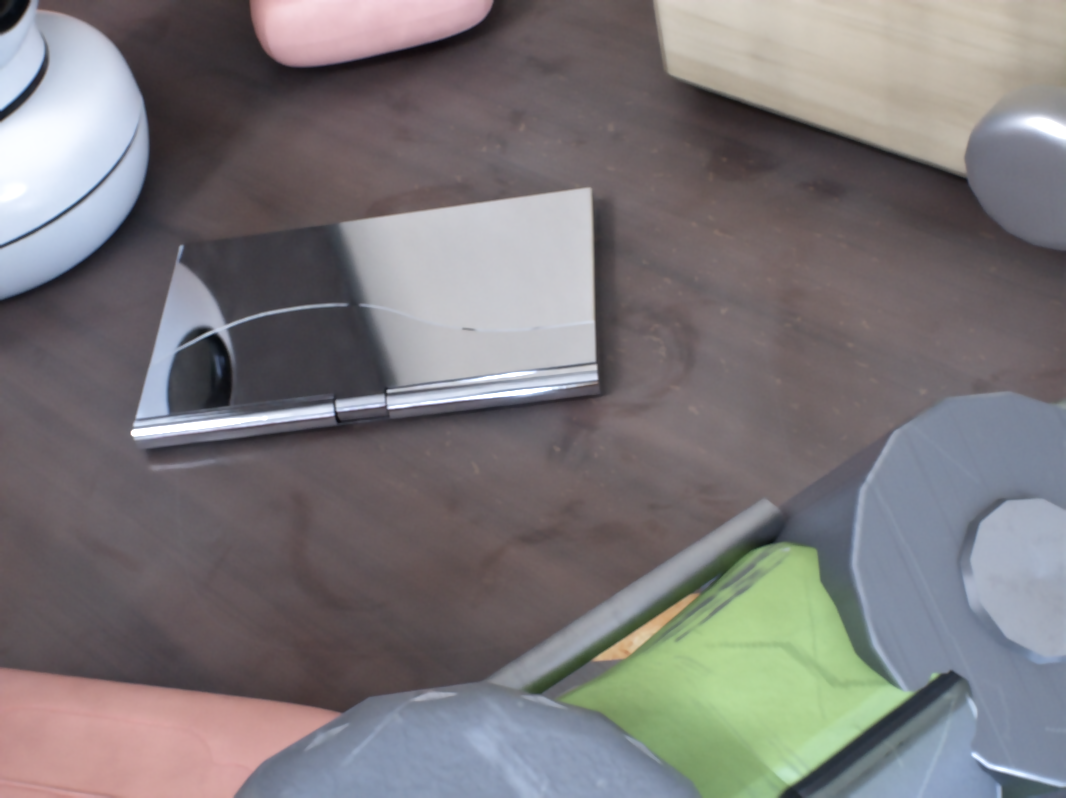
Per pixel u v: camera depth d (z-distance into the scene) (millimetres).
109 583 298
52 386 340
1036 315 300
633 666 69
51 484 320
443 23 391
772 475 285
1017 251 313
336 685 272
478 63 394
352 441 312
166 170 388
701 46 347
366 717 56
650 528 282
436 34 394
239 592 290
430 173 367
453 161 368
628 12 397
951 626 67
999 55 292
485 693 58
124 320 351
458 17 391
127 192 367
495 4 411
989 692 67
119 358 343
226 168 384
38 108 349
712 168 348
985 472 70
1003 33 288
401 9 386
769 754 64
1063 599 69
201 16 436
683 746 64
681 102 367
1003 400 72
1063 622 68
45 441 329
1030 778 66
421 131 379
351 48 393
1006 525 69
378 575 287
